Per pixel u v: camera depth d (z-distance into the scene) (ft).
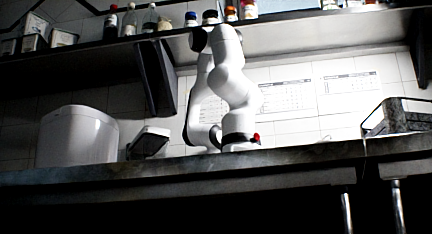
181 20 8.768
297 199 5.523
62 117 5.832
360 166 4.730
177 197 4.857
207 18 7.432
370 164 4.694
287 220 6.224
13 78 8.309
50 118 6.001
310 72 7.783
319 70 7.769
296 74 7.816
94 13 9.277
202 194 4.818
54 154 5.652
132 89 8.295
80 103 8.377
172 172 4.841
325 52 7.704
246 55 7.865
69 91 8.543
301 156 4.657
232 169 4.735
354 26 7.228
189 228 6.460
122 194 4.981
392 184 4.453
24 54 7.651
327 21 7.131
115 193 5.001
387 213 6.123
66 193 5.108
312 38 7.488
